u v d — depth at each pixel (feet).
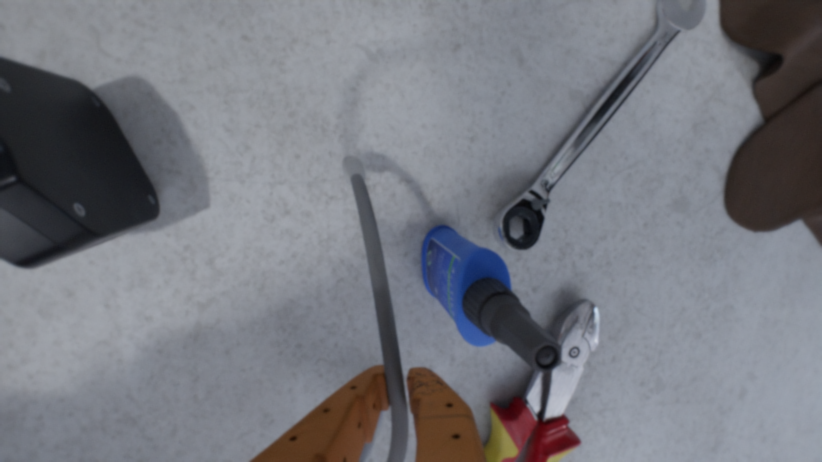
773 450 0.950
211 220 0.633
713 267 0.838
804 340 0.920
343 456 0.293
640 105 0.752
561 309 0.779
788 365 0.920
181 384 0.658
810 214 0.842
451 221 0.711
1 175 0.352
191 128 0.609
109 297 0.619
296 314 0.679
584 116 0.733
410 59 0.659
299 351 0.689
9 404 0.611
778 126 0.805
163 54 0.588
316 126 0.644
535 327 0.389
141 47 0.581
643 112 0.755
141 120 0.594
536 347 0.364
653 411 0.859
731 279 0.852
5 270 0.586
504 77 0.694
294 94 0.631
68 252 0.427
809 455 0.978
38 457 0.630
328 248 0.675
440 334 0.736
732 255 0.843
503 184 0.720
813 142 0.810
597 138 0.744
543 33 0.696
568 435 0.766
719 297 0.852
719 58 0.772
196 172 0.619
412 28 0.653
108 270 0.613
